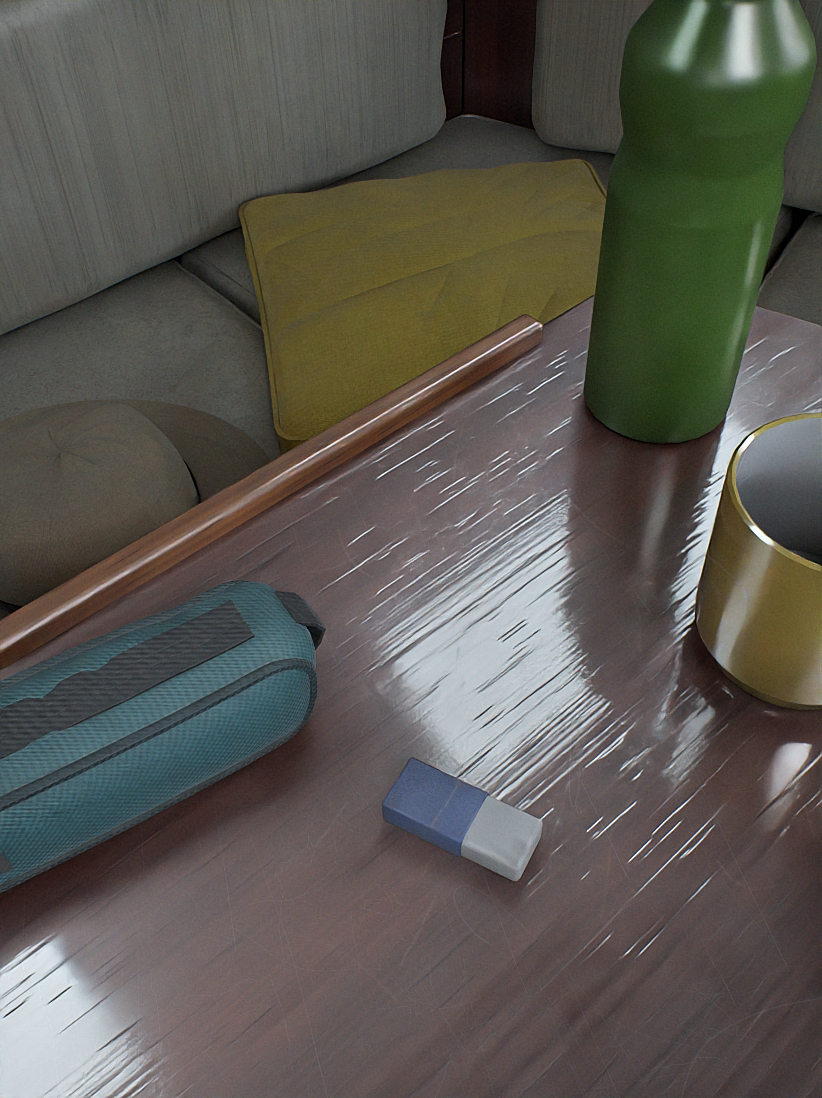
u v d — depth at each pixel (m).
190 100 0.997
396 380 0.876
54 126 0.923
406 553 0.485
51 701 0.372
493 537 0.490
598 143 1.209
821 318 1.037
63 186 0.961
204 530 0.486
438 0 1.139
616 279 0.475
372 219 1.003
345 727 0.424
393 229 0.986
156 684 0.375
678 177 0.427
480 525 0.495
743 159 0.416
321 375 0.889
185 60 0.971
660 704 0.427
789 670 0.396
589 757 0.412
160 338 1.044
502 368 0.572
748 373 0.563
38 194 0.950
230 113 1.035
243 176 1.088
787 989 0.351
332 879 0.382
